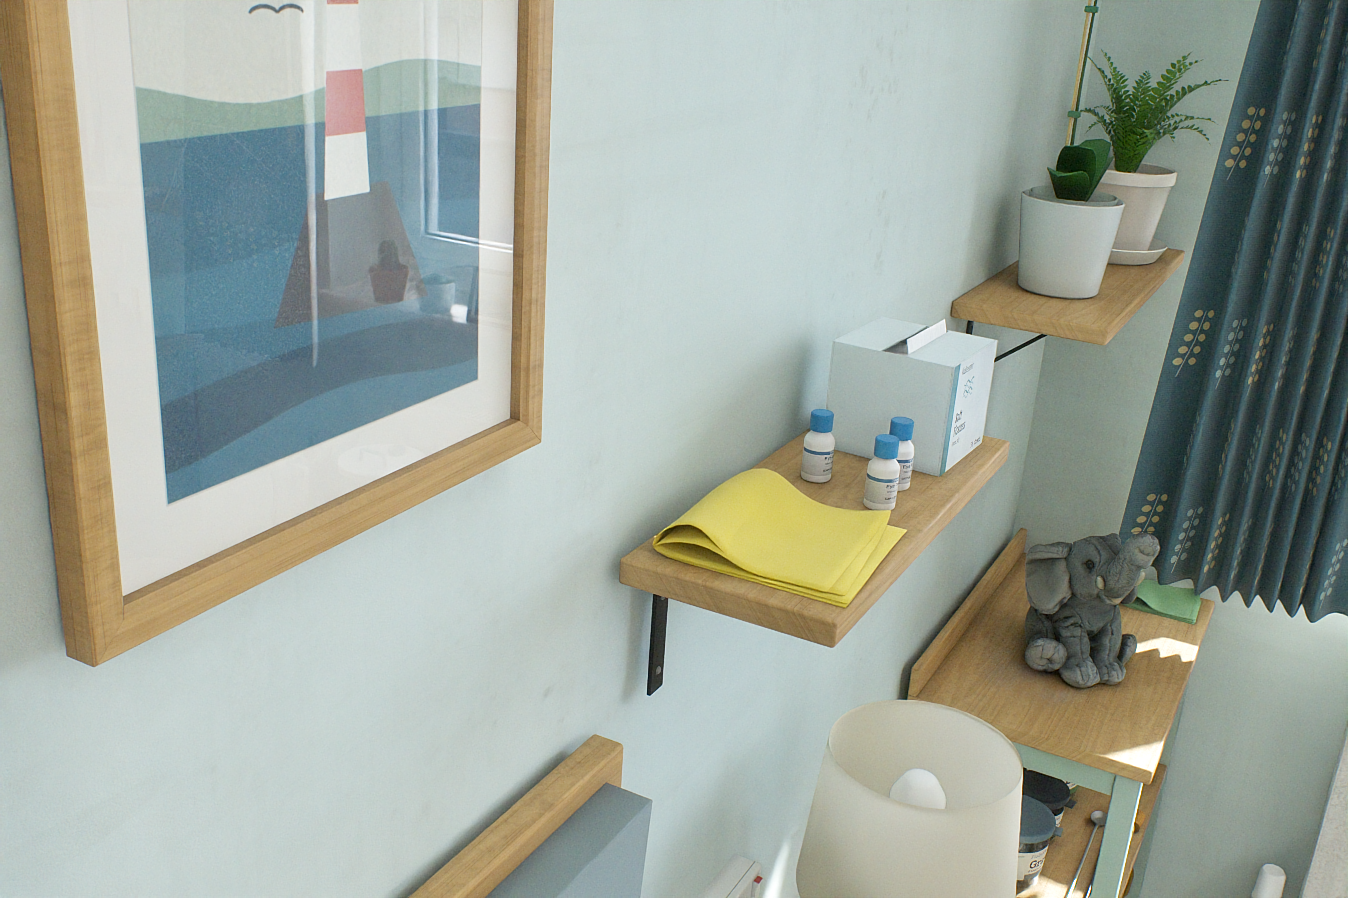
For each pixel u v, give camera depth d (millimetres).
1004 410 2156
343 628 759
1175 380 2070
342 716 777
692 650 1222
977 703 1920
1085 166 1726
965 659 2038
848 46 1231
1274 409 2003
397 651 811
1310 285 1965
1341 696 2252
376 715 806
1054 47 1917
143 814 652
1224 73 2067
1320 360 1967
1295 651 2267
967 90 1590
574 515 969
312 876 785
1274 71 1934
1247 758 2359
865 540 1069
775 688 1453
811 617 956
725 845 1423
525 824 936
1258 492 2062
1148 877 2515
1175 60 2094
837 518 1107
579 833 963
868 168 1350
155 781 654
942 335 1285
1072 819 2197
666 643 1166
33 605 567
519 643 940
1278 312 1995
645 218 964
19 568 557
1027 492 2411
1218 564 2114
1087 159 1713
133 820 647
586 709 1056
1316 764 2305
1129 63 2127
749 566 1007
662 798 1237
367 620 777
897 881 1303
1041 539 2424
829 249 1304
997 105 1720
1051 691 1966
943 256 1655
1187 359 2065
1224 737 2368
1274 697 2306
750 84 1068
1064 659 1982
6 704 566
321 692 754
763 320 1198
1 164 509
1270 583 2055
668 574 1005
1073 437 2343
